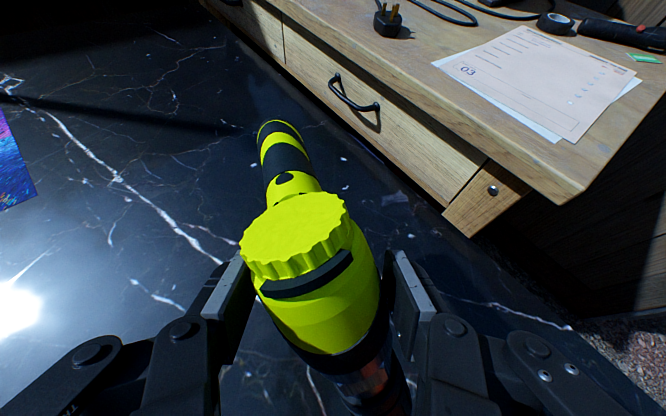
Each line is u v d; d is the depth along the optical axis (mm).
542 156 290
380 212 368
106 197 349
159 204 349
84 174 368
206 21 664
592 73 409
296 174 125
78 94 465
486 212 423
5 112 426
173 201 353
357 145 443
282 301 80
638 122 343
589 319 1024
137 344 66
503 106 339
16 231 313
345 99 512
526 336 66
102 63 525
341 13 474
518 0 580
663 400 909
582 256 920
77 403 50
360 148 440
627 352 991
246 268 94
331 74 577
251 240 89
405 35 441
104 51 550
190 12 687
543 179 292
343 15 470
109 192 354
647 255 772
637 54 464
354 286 84
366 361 100
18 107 435
